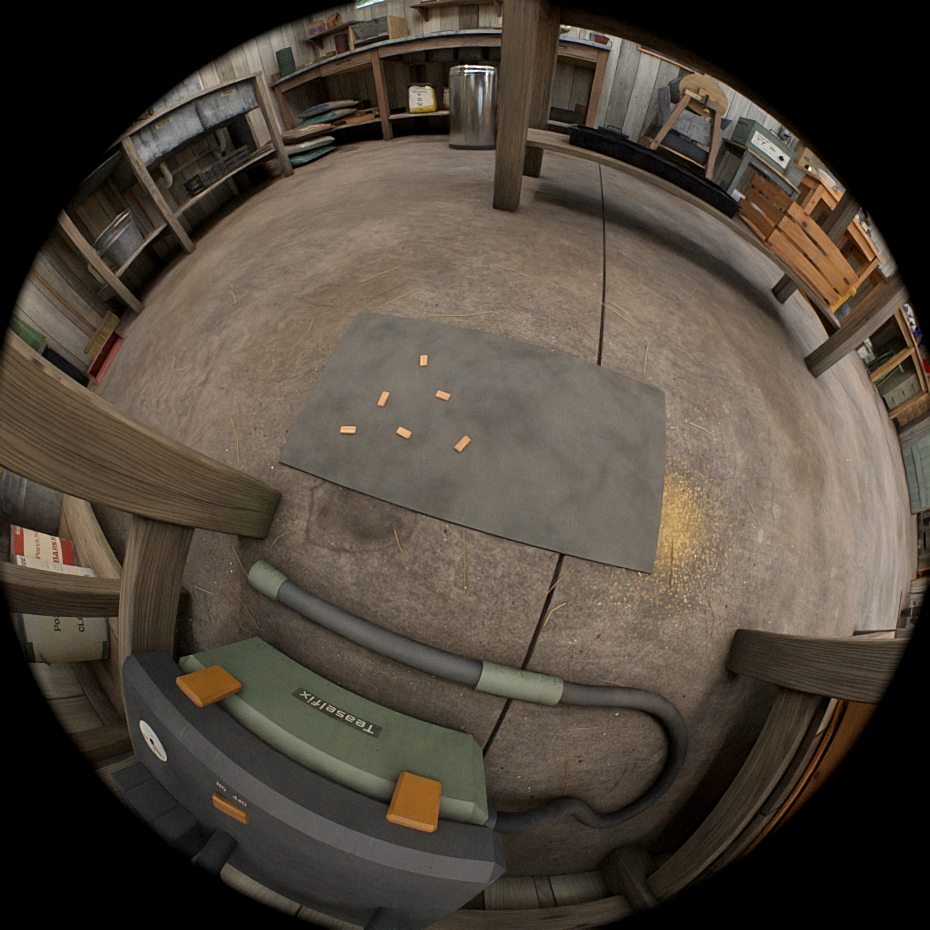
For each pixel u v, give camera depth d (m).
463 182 0.663
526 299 0.458
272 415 0.395
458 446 0.368
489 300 0.456
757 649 0.218
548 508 0.347
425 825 0.088
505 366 0.407
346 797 0.098
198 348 0.459
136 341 0.521
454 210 0.579
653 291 0.487
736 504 0.345
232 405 0.404
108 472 0.101
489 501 0.350
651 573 0.319
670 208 0.729
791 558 0.306
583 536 0.336
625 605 0.312
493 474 0.360
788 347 0.485
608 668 0.287
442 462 0.365
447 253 0.505
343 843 0.057
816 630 0.241
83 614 0.092
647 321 0.453
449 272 0.483
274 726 0.143
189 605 0.300
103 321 0.503
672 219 0.675
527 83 0.203
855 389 0.493
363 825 0.076
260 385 0.413
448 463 0.365
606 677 0.283
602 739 0.251
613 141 0.330
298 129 0.728
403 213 0.581
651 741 0.239
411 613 0.315
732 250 0.667
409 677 0.290
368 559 0.334
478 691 0.285
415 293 0.464
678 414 0.392
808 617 0.258
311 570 0.328
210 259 0.620
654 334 0.443
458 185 0.652
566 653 0.297
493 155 0.817
